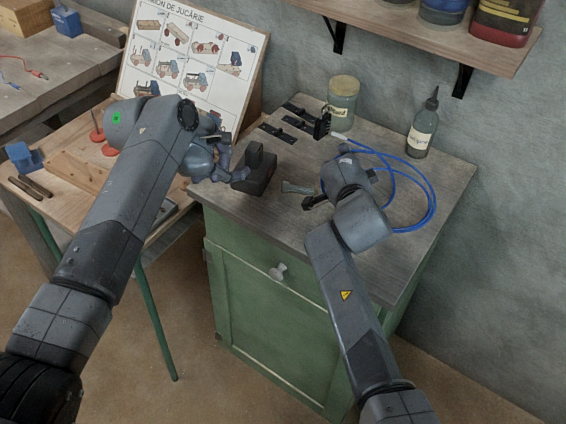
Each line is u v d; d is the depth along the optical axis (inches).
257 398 62.16
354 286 26.48
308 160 43.21
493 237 47.52
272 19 46.71
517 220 44.63
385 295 33.94
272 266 41.60
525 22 29.92
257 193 39.45
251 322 53.04
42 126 82.98
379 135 45.91
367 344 23.83
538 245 44.99
